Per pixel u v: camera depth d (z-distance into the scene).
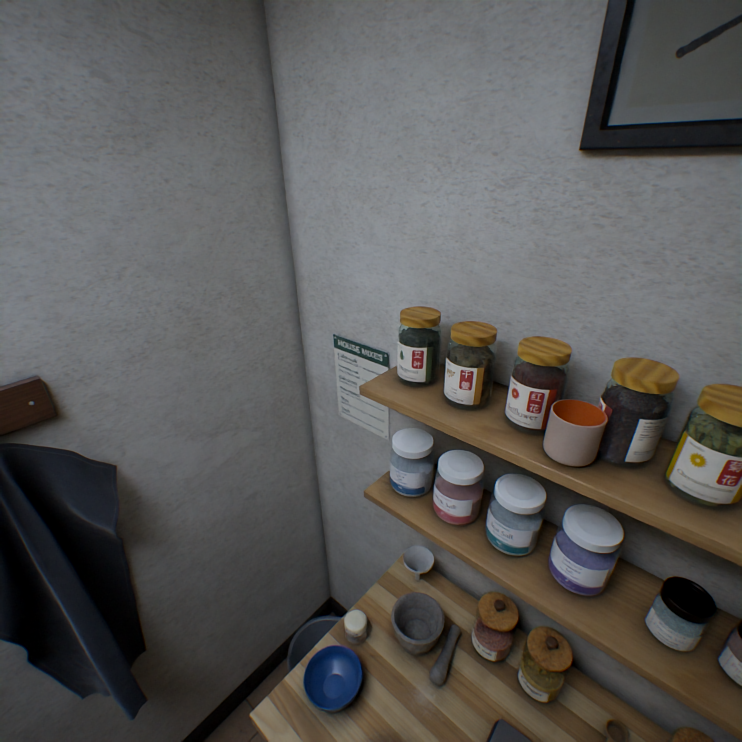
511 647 1.073
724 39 0.483
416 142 0.797
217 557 1.328
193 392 1.080
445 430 0.754
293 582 1.691
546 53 0.607
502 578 0.805
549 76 0.616
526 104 0.649
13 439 0.816
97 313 0.858
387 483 1.044
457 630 1.087
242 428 1.240
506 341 0.830
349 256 1.032
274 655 1.742
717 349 0.605
